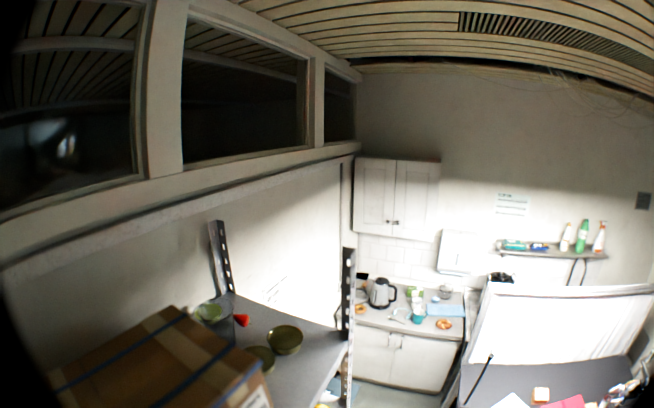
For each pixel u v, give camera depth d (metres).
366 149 2.081
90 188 0.393
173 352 0.325
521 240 1.676
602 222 1.341
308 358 0.541
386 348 1.756
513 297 1.196
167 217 0.554
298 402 0.411
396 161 1.765
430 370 1.663
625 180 1.294
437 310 1.793
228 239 0.820
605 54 0.634
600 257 1.326
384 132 2.001
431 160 1.770
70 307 0.293
